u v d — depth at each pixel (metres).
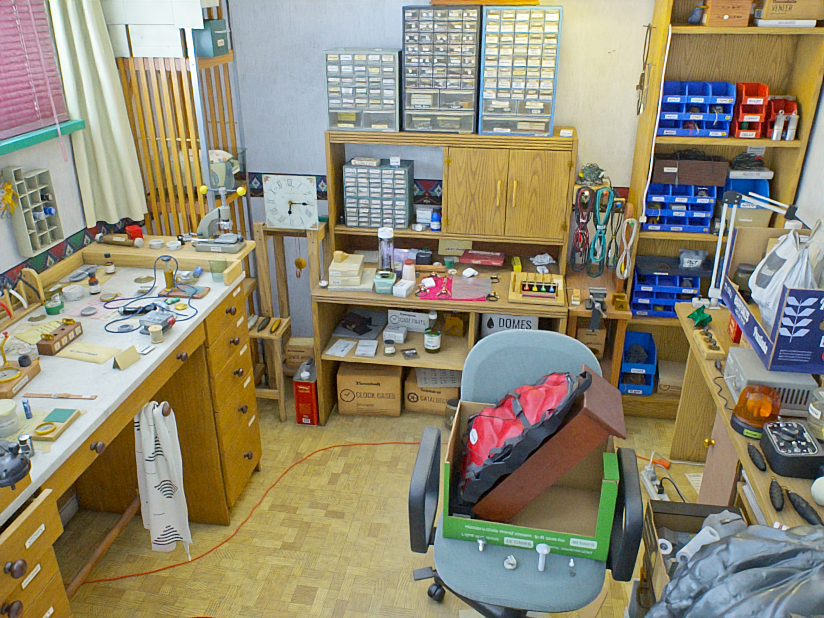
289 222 3.007
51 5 2.362
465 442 2.118
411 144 2.965
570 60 3.002
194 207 2.814
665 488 2.852
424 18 2.770
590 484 2.089
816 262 2.228
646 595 2.000
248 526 2.659
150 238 2.750
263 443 3.138
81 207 2.647
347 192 3.174
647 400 3.259
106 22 2.539
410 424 3.270
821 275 2.231
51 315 2.235
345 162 3.317
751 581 1.318
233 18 3.158
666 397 3.253
